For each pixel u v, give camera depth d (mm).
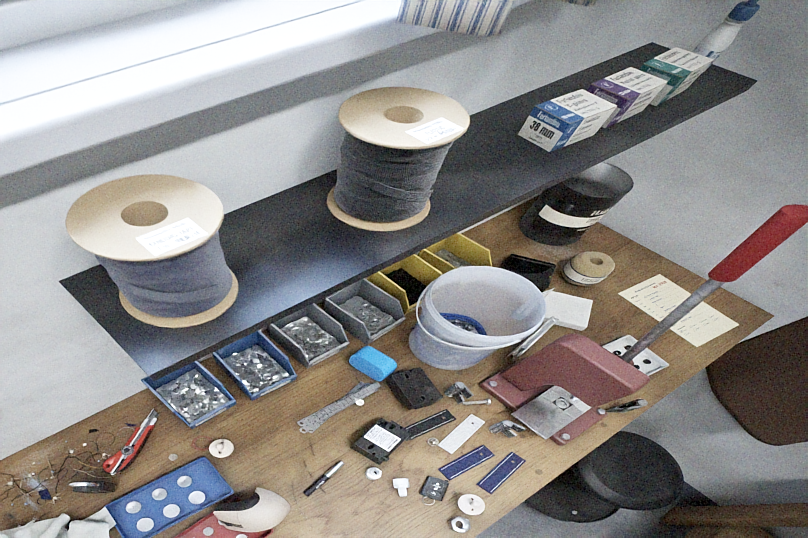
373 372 828
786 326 980
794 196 825
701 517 1421
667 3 680
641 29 705
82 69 337
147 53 349
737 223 918
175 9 386
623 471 1247
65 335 582
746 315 945
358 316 924
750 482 1345
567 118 565
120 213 362
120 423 818
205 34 365
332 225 532
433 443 792
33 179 377
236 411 830
